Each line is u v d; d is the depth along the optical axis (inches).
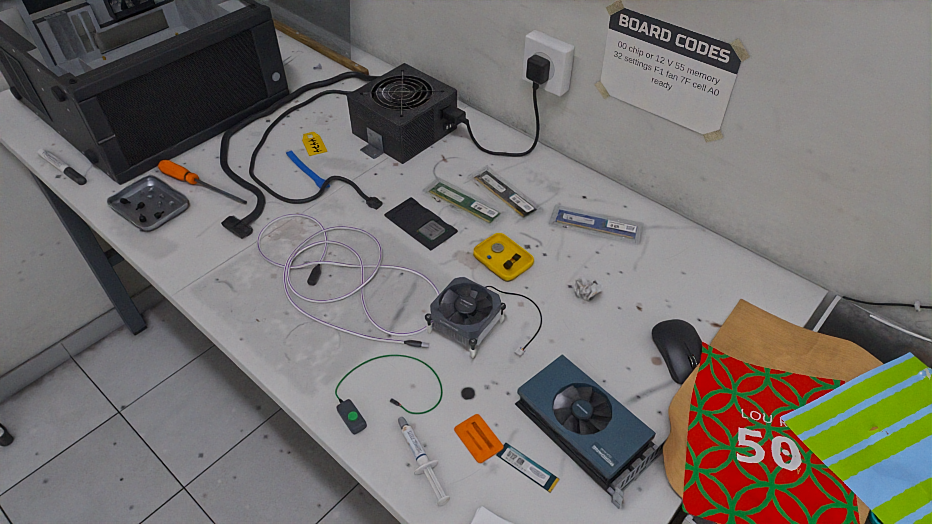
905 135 32.41
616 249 42.26
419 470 31.70
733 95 37.25
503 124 51.33
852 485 31.16
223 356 72.08
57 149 49.01
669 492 31.49
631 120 43.00
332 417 34.12
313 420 34.00
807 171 36.78
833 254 38.54
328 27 60.66
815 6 31.93
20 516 60.45
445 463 32.42
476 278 40.57
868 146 33.86
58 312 68.46
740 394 34.96
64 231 64.50
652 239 42.87
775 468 31.72
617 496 30.37
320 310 38.86
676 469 31.76
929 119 31.34
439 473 32.08
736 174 39.93
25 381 69.23
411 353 36.80
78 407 67.89
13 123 51.13
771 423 33.69
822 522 29.95
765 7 33.49
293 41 59.70
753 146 38.15
